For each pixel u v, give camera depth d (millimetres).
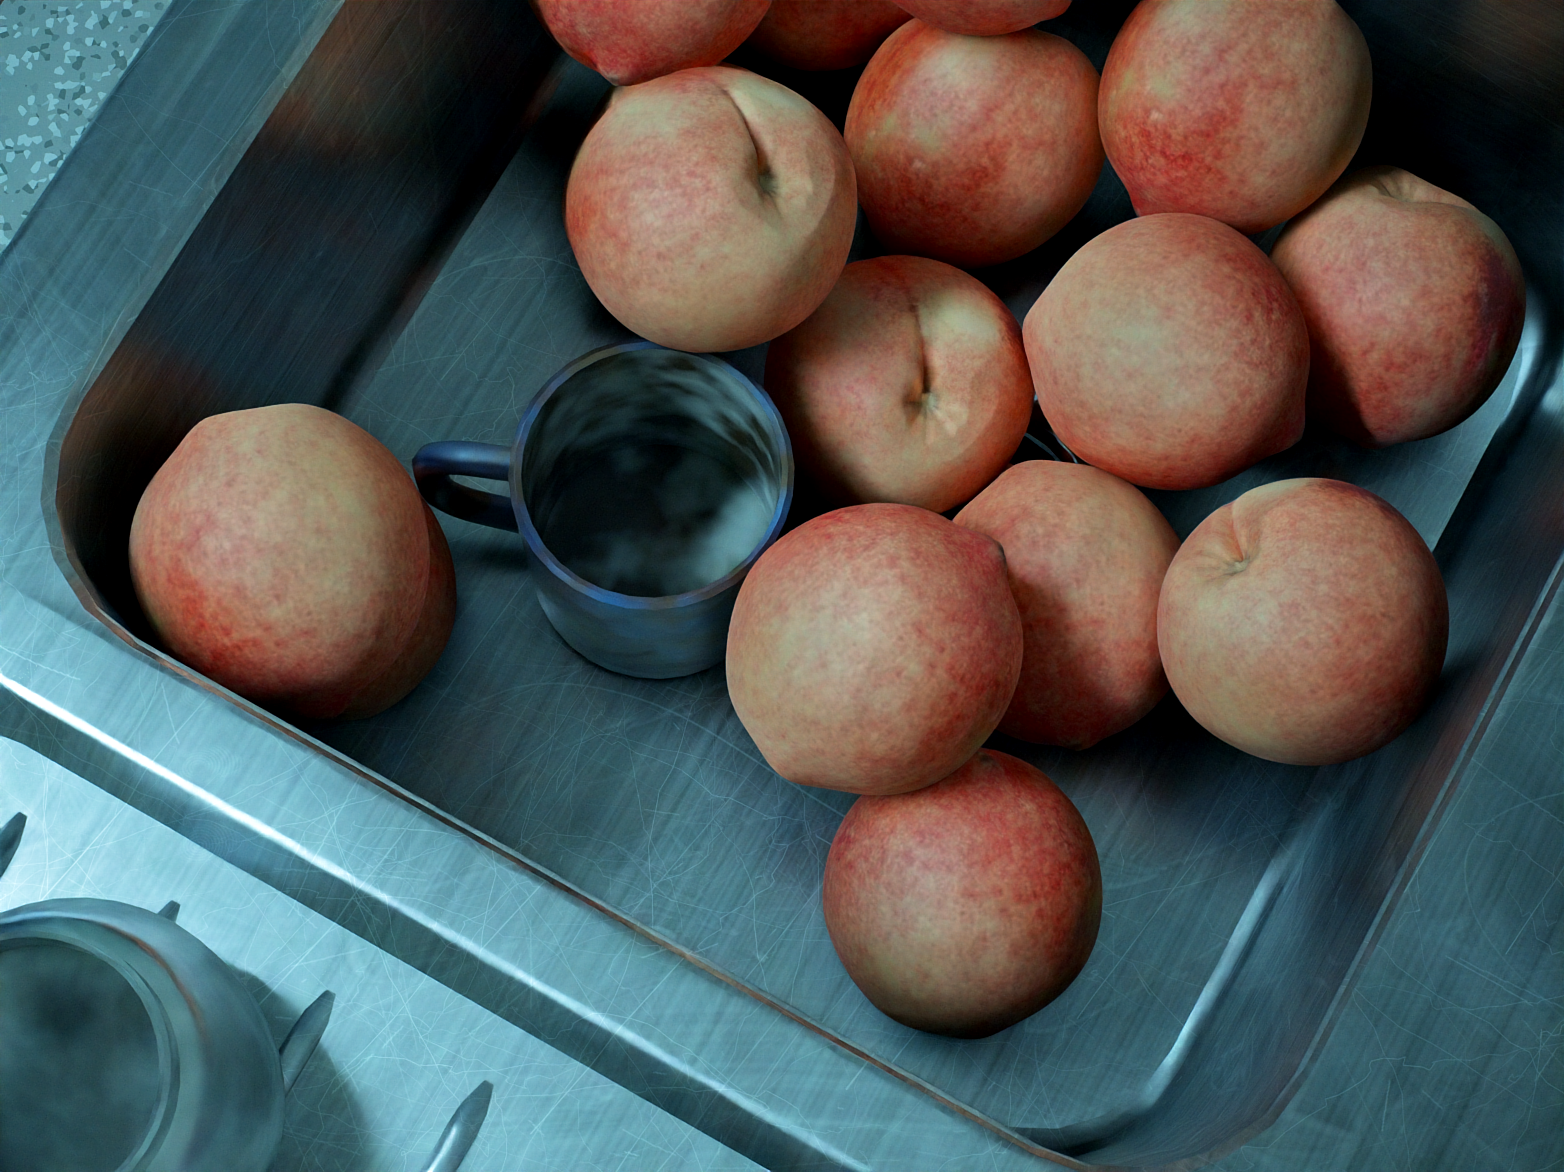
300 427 794
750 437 897
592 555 935
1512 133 924
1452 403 900
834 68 952
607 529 937
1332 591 810
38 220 793
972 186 903
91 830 759
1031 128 899
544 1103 742
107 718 760
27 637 765
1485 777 759
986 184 903
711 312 825
